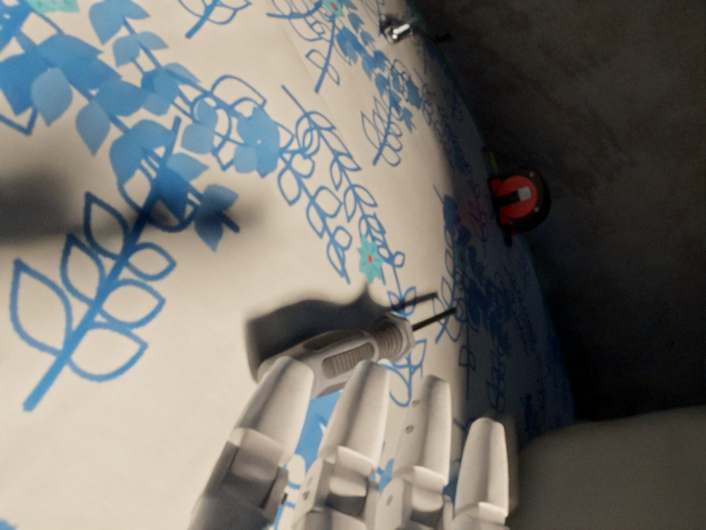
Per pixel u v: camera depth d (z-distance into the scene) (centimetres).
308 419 17.4
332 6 30.1
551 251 79.7
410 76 39.1
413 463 9.3
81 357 10.7
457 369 30.0
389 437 21.5
